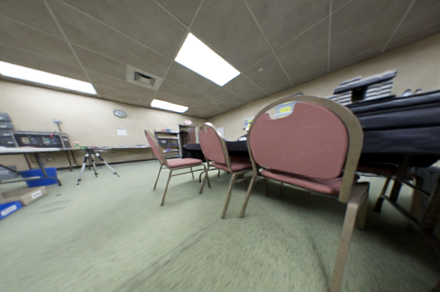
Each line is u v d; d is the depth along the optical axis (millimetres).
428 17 1213
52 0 983
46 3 1000
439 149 257
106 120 3023
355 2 1063
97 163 2991
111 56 1599
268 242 524
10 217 787
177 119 4439
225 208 703
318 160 356
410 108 283
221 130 4791
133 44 1423
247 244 517
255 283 371
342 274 320
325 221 651
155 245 527
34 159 2331
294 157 419
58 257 483
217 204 874
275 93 2926
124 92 2645
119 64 1756
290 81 2392
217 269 417
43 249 524
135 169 2388
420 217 659
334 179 450
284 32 1328
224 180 1461
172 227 641
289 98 352
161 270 419
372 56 1752
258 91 2803
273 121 428
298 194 1001
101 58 1627
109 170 2367
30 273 423
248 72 2051
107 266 440
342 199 349
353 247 486
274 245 508
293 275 391
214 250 493
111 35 1301
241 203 878
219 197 990
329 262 429
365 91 1663
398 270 396
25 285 386
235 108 4022
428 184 734
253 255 465
